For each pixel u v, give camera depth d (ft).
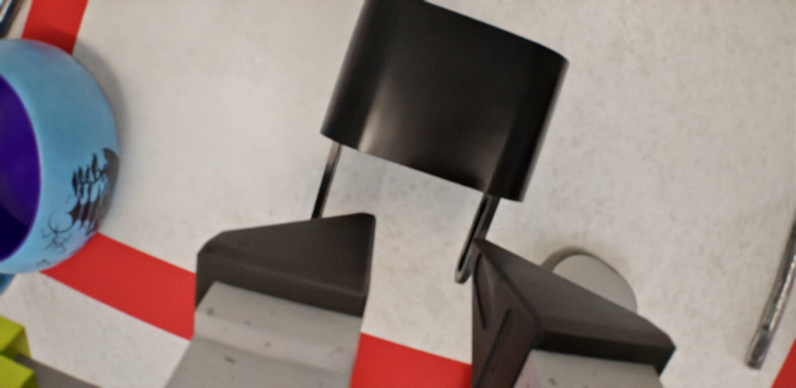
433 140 0.515
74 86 0.609
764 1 0.737
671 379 0.830
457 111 0.511
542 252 0.788
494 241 0.784
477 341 0.340
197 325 0.211
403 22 0.499
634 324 0.262
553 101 0.533
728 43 0.747
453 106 0.510
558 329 0.239
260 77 0.743
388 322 0.799
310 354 0.213
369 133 0.513
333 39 0.738
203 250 0.233
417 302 0.795
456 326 0.802
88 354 0.802
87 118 0.615
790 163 0.778
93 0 0.718
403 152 0.516
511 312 0.293
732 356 0.829
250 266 0.231
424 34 0.500
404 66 0.504
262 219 0.772
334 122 0.530
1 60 0.536
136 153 0.754
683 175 0.776
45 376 0.209
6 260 0.563
